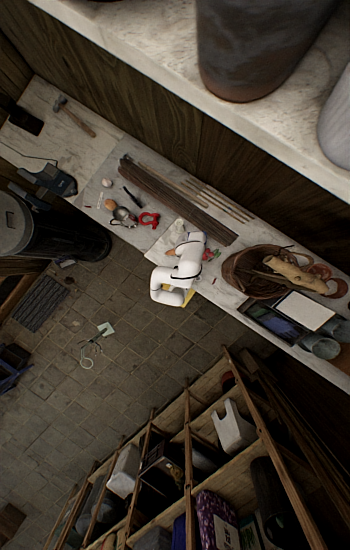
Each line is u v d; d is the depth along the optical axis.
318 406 1.102
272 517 0.656
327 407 1.062
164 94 0.444
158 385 1.887
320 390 1.158
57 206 1.390
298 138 0.143
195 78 0.146
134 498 1.172
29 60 0.695
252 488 0.858
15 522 2.212
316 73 0.136
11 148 0.807
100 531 1.527
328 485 0.788
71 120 0.767
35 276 1.869
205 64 0.127
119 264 1.790
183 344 1.806
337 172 0.142
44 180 0.675
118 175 0.766
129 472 1.538
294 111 0.141
